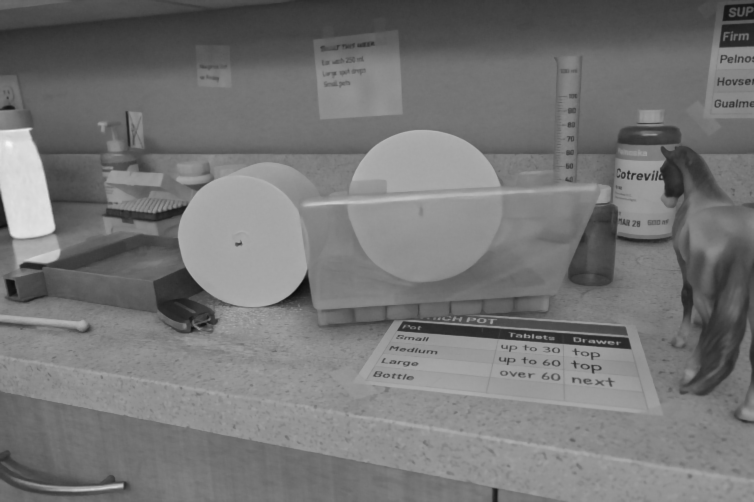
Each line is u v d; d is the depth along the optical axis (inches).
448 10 35.18
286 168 24.77
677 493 12.99
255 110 41.49
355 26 37.39
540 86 34.54
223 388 17.13
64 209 45.56
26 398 20.89
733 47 30.72
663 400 15.49
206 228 22.54
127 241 29.44
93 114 46.58
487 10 34.43
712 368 12.93
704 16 30.76
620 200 30.09
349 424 15.60
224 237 22.55
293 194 22.56
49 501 22.09
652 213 29.27
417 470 15.24
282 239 22.32
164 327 21.78
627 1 31.85
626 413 14.98
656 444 13.68
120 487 19.85
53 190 49.00
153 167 44.76
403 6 36.03
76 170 47.53
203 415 17.38
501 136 36.09
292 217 22.04
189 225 22.58
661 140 28.30
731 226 14.01
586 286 24.07
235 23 40.22
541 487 14.12
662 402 15.40
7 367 19.97
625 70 32.78
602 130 34.02
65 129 47.99
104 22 43.88
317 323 21.52
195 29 41.40
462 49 35.51
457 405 15.69
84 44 45.05
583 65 33.45
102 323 22.42
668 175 19.24
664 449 13.49
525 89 34.88
